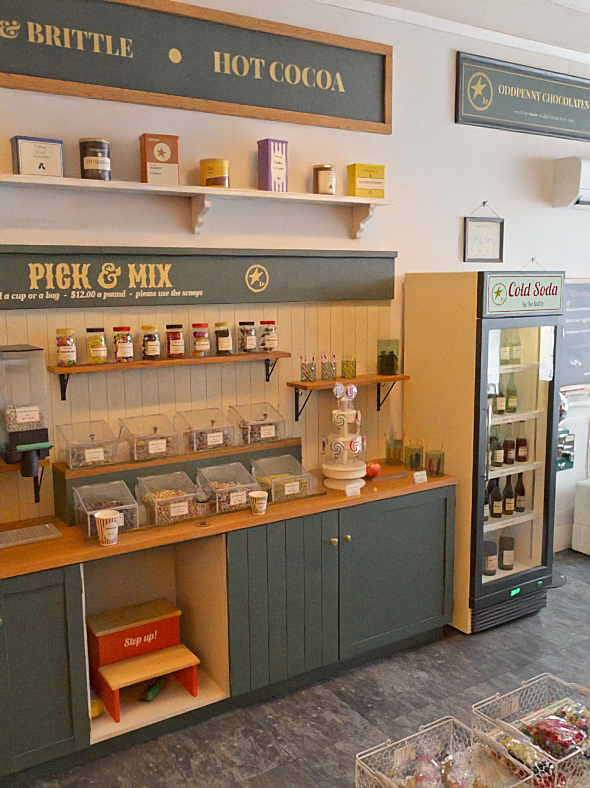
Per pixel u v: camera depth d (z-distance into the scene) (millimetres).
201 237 3417
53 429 3129
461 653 3714
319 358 3817
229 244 3498
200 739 3037
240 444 3468
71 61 3000
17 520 3096
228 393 3558
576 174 4489
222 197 3407
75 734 2788
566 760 2137
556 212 4694
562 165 4566
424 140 4051
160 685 3172
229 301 3461
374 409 4054
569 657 3662
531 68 4388
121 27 3090
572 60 4588
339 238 3829
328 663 3411
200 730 3098
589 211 4865
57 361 3105
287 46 3514
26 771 2776
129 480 3119
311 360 3792
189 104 3272
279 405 3721
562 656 3673
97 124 3104
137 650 3147
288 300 3632
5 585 2582
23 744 2694
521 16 4327
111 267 3142
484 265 4411
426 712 3208
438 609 3769
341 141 3764
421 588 3686
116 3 3068
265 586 3171
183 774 2821
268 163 3403
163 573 3495
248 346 3463
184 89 3269
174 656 3139
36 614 2661
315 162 3696
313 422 3846
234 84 3393
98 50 3052
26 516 3114
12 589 2597
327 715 3195
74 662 2752
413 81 3962
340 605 3408
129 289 3196
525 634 3906
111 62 3086
